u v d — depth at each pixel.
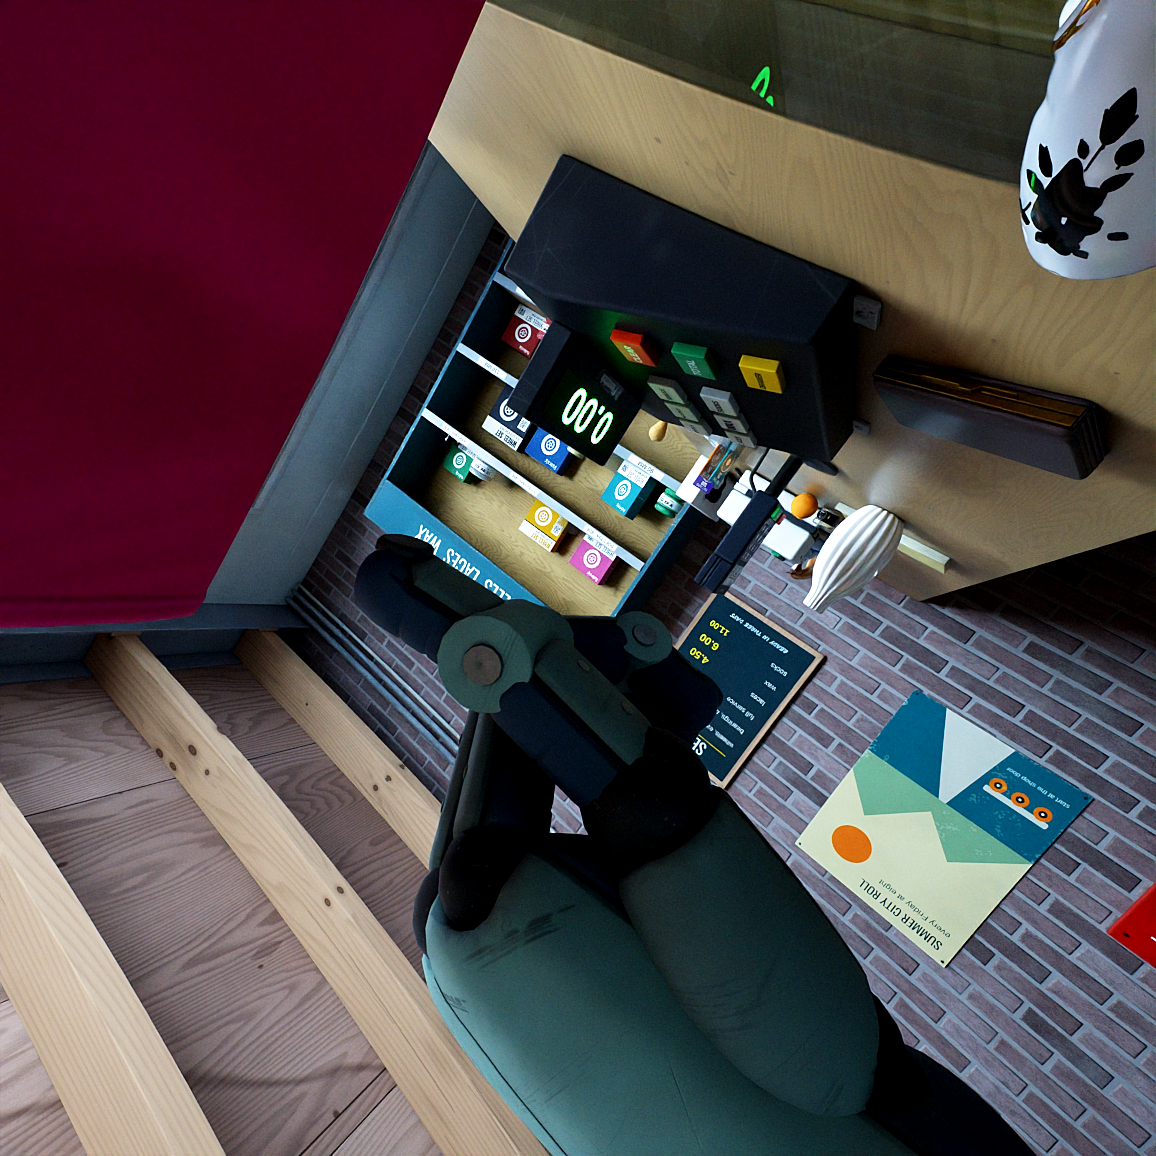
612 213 0.427
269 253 0.168
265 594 3.222
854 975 0.080
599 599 2.625
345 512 3.265
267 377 0.187
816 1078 0.073
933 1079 0.083
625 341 0.454
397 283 2.766
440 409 2.821
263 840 2.154
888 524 0.927
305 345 0.191
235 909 2.041
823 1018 0.075
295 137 0.158
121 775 2.244
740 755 2.351
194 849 2.141
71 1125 1.480
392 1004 1.901
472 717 0.115
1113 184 0.118
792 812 2.289
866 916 2.187
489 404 2.916
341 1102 1.769
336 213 0.176
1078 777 1.987
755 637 2.352
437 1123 1.814
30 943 1.591
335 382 2.805
